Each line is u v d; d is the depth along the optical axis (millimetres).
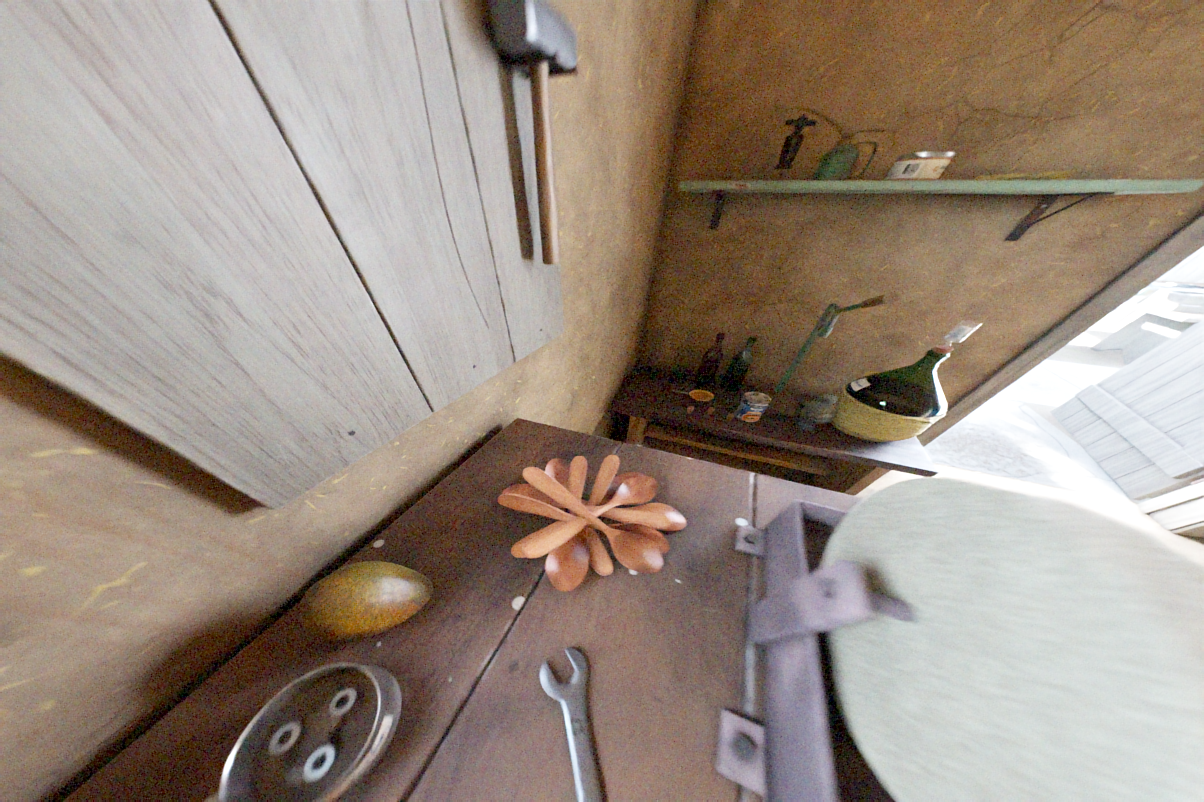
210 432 210
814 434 1084
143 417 182
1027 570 141
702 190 880
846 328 1115
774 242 1009
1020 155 732
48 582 184
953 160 770
